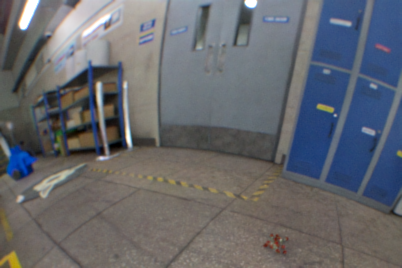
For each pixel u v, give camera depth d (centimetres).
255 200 95.8
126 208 74.7
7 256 34.1
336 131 96.9
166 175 110.9
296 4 51.9
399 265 72.5
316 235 79.0
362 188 116.0
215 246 63.8
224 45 94.2
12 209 58.8
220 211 82.2
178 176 111.0
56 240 50.5
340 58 61.7
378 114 78.5
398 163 93.5
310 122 98.6
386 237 91.0
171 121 163.6
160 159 141.7
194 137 172.0
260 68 107.8
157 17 65.4
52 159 177.9
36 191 79.9
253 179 121.2
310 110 93.0
